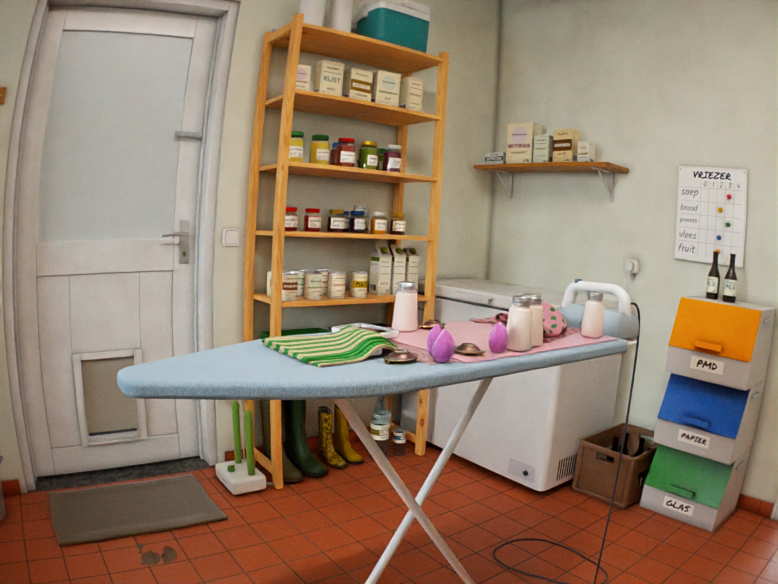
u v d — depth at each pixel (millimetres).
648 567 1784
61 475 2077
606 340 1303
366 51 2373
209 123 2236
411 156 2880
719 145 2192
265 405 2461
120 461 2265
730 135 2141
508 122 3154
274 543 1875
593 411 2499
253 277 2397
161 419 2388
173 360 887
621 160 2613
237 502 2148
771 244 2055
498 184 3258
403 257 2666
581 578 1742
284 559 1779
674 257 2431
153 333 2311
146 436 2327
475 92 3084
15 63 1542
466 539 2013
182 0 1958
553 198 2963
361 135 2667
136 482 2152
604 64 2606
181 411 2442
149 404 2341
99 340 2147
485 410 2581
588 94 2711
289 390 821
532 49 2953
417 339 1185
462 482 2525
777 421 2068
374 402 2997
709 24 2104
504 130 3184
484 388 1333
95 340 2135
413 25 2389
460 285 2802
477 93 3095
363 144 2417
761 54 1935
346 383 848
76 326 2068
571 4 2697
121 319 2202
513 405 2449
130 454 2295
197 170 2304
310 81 2432
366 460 2714
